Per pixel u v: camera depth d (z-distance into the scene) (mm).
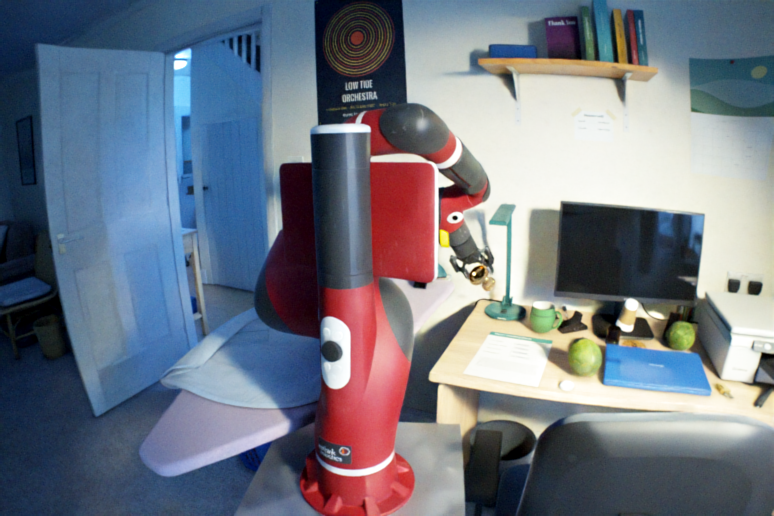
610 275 1288
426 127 847
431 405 1916
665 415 506
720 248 1224
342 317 597
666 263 1204
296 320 712
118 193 2079
